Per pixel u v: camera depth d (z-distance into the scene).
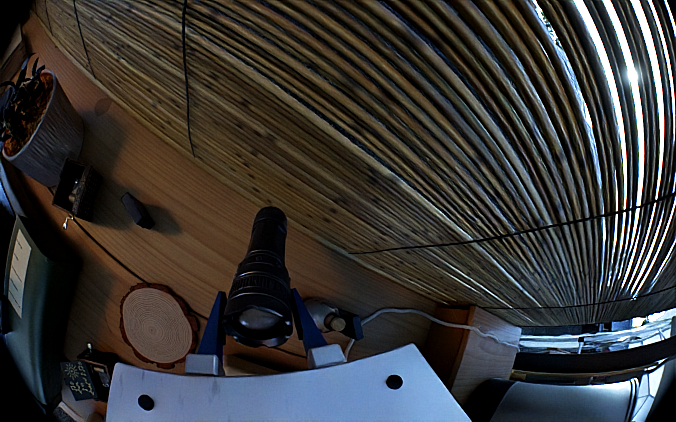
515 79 0.066
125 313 0.170
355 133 0.131
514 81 0.067
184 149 0.257
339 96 0.112
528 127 0.079
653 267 0.074
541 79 0.059
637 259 0.087
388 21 0.068
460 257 0.222
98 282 0.161
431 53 0.075
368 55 0.085
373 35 0.078
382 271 0.379
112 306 0.165
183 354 0.198
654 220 0.055
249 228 0.297
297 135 0.154
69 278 0.117
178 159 0.261
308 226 0.316
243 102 0.140
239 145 0.189
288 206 0.279
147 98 0.180
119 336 0.157
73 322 0.113
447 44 0.069
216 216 0.277
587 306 0.214
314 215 0.270
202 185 0.274
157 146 0.246
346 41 0.082
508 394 0.259
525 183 0.105
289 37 0.089
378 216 0.208
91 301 0.145
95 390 0.078
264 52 0.100
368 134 0.129
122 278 0.185
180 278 0.231
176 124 0.204
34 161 0.076
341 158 0.156
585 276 0.148
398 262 0.305
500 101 0.077
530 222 0.130
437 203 0.158
